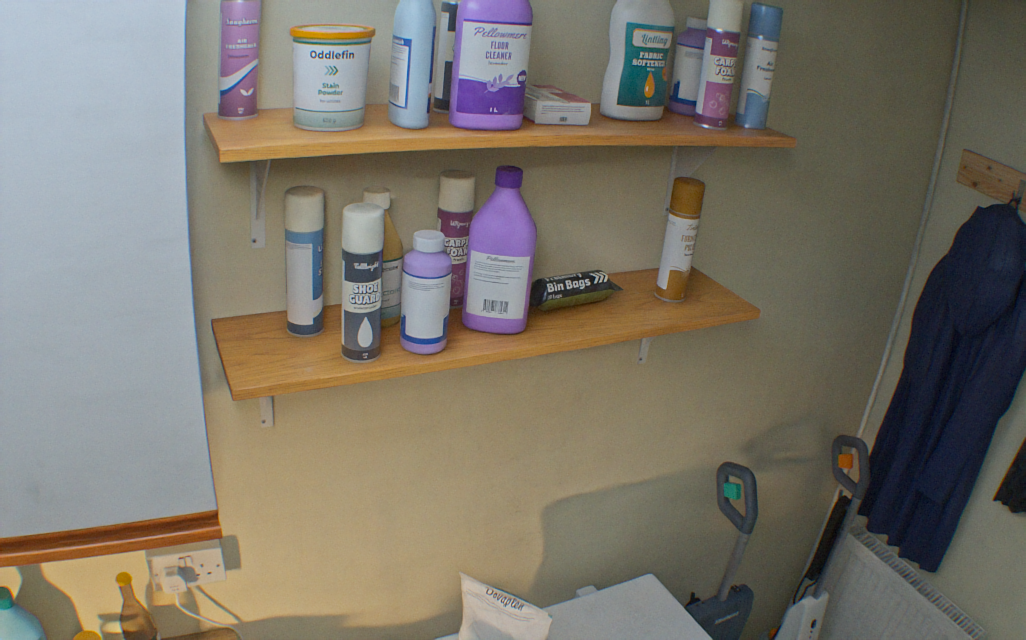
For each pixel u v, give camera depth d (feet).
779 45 4.719
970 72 5.497
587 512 5.740
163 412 2.796
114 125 2.298
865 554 6.731
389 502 4.852
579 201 4.538
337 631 5.149
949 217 5.953
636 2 3.660
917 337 6.072
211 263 3.713
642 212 4.779
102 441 2.720
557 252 4.620
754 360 5.883
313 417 4.346
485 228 3.741
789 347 6.029
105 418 2.691
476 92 3.275
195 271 3.690
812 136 5.187
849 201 5.658
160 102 2.341
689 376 5.604
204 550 4.249
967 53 5.484
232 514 4.366
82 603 4.125
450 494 5.050
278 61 3.450
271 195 3.714
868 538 6.909
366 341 3.541
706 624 5.929
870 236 5.964
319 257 3.628
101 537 2.911
